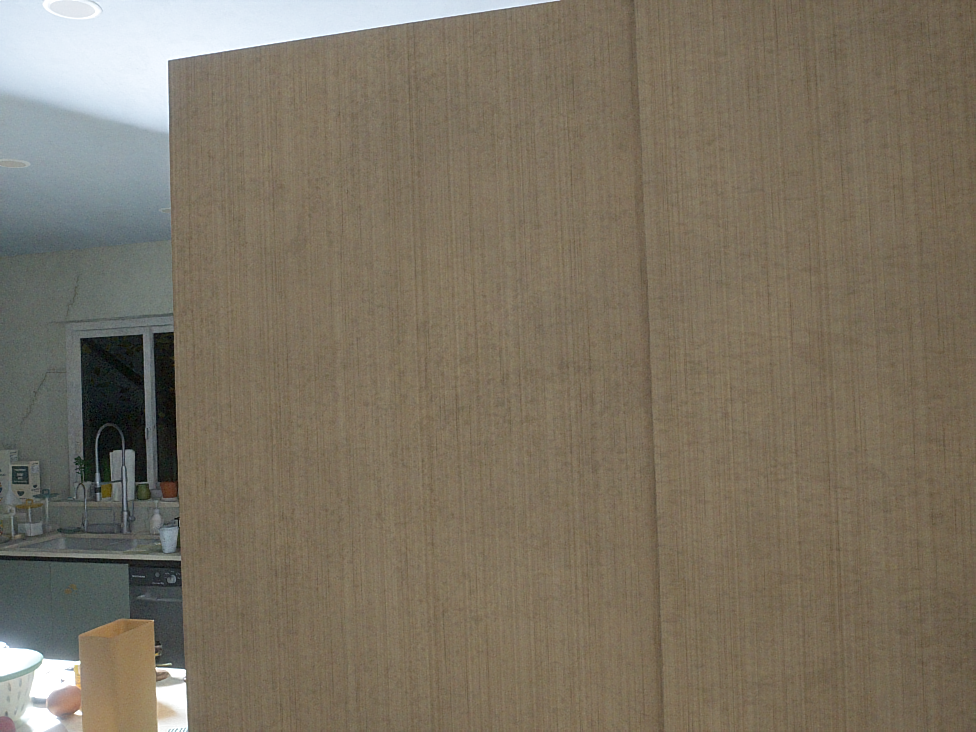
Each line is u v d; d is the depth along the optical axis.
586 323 0.962
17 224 4.181
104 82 2.358
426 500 1.006
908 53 0.856
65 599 4.176
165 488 4.773
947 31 0.847
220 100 1.081
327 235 1.042
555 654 0.966
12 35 2.022
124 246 4.848
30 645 4.230
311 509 1.042
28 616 4.235
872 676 0.858
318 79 1.048
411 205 1.016
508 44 0.989
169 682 2.214
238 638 1.065
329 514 1.036
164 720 1.951
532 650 0.972
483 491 0.989
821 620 0.872
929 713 0.843
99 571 4.125
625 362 0.951
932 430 0.847
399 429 1.015
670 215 0.917
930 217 0.850
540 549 0.972
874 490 0.860
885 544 0.857
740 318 0.897
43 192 3.567
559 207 0.972
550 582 0.968
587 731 0.956
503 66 0.990
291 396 1.051
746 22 0.899
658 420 0.918
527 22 0.984
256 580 1.059
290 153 1.056
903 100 0.857
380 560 1.019
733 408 0.898
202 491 1.080
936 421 0.846
